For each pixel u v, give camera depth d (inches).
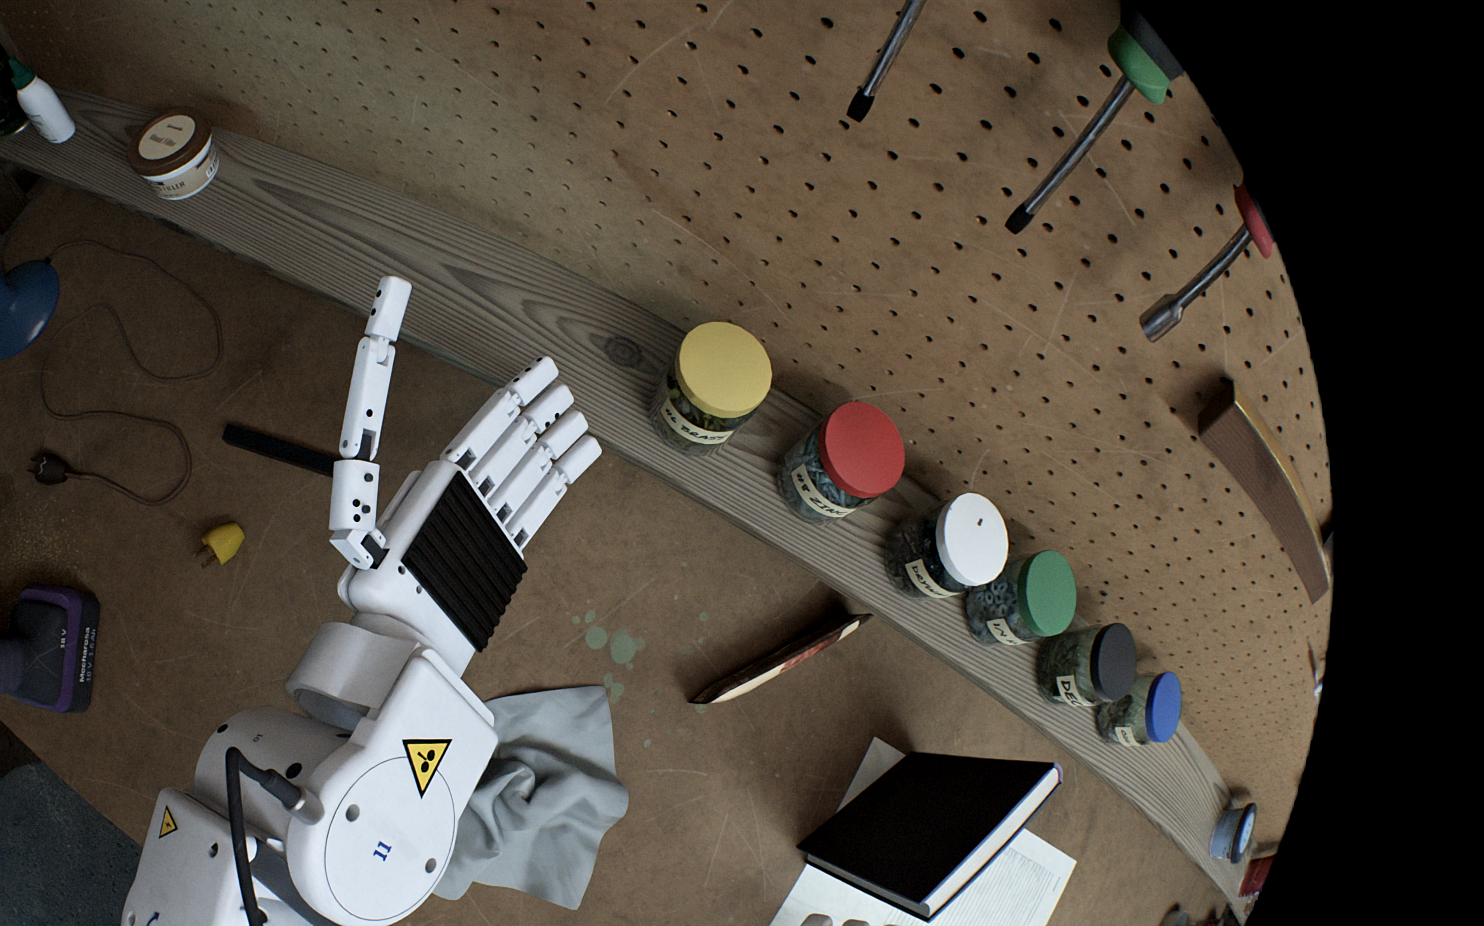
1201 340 7.09
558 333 19.57
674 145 12.99
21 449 27.09
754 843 24.22
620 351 19.48
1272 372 5.36
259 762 11.15
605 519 26.44
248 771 8.80
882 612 18.23
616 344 19.52
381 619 13.02
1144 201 6.19
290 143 20.28
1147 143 5.14
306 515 26.49
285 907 10.81
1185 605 12.83
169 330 27.99
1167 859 22.76
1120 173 6.22
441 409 27.22
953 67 7.20
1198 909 21.45
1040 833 23.78
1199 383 7.85
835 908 23.58
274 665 25.49
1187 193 5.05
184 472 26.82
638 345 19.52
